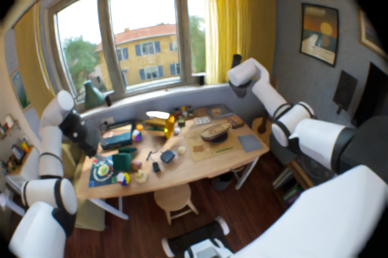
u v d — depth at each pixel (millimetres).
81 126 299
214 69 990
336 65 389
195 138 902
